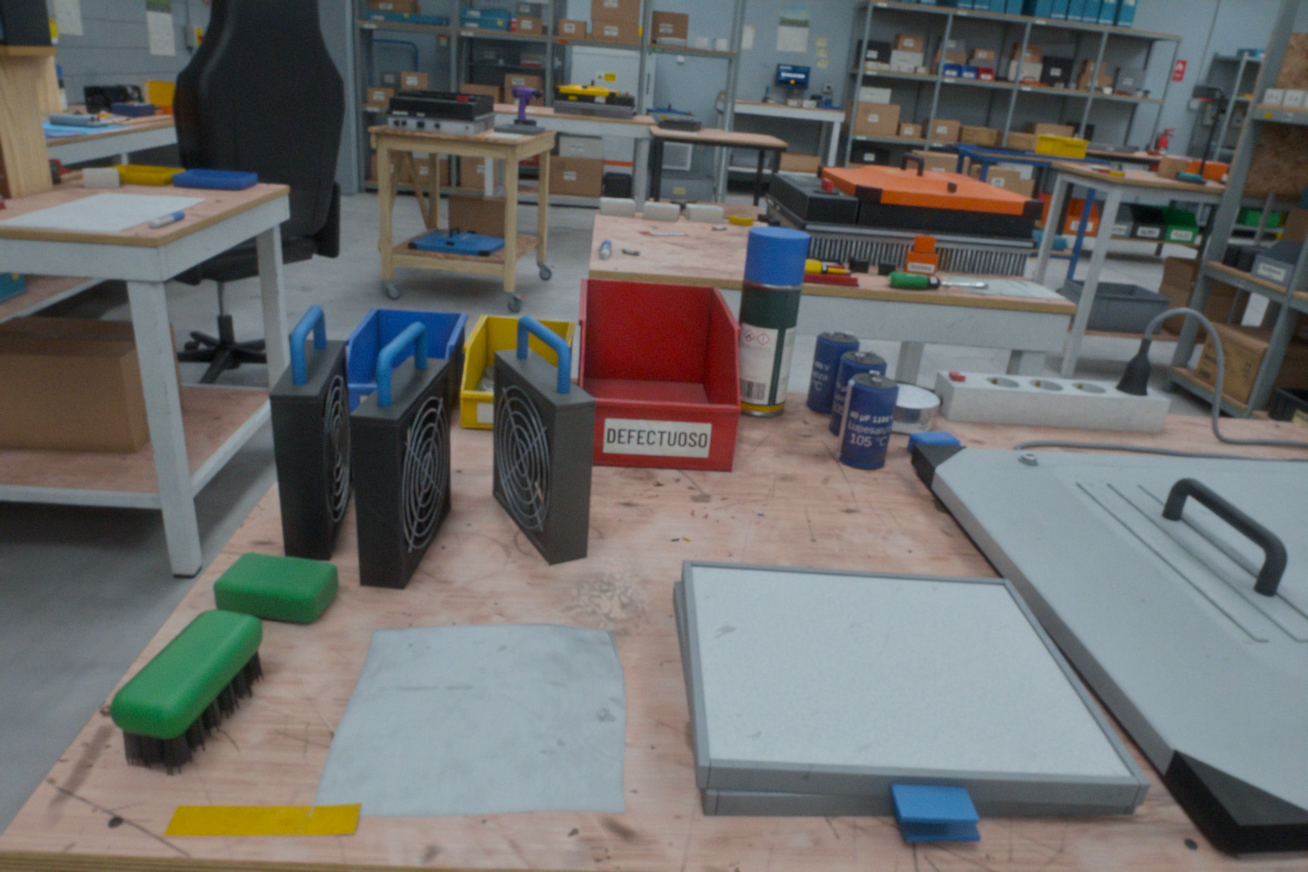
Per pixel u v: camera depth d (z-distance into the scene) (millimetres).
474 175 7126
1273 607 589
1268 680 517
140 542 2082
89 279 3360
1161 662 559
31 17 1829
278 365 2469
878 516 778
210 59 2359
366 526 594
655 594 635
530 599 616
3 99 1839
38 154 1973
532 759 475
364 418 563
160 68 4936
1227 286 3890
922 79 8460
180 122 2440
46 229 1644
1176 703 521
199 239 1833
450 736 486
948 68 8693
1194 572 626
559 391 628
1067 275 5437
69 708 1557
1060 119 9127
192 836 409
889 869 426
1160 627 587
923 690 511
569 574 650
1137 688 532
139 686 435
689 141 4959
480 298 4385
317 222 2908
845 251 1848
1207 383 3644
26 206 1830
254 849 406
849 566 694
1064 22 8302
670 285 997
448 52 8615
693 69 8790
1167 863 441
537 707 513
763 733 467
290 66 2576
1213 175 3954
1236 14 8800
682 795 461
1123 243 8131
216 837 410
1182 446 1005
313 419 595
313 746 470
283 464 604
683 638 563
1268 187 3576
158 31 4878
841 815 455
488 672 538
